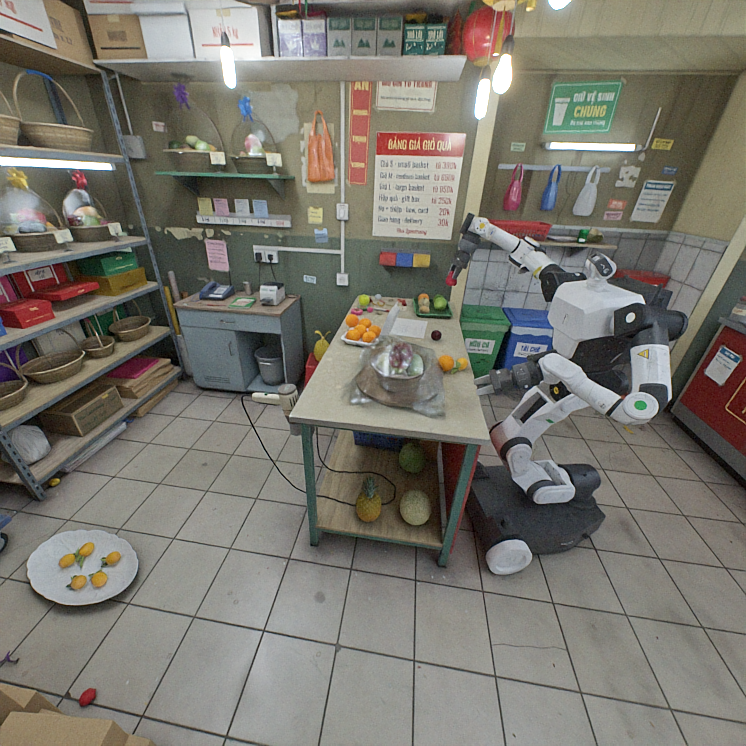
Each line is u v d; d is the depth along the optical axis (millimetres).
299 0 1536
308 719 1109
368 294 2639
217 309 2375
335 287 2651
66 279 2123
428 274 2496
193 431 2356
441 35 1641
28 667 1200
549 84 2325
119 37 1753
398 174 2205
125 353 2285
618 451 2309
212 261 2695
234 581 1486
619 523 1806
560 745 1073
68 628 1309
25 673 1185
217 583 1477
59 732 839
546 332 2664
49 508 1777
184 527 1708
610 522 1810
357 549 1635
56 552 1550
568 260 2843
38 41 1571
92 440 2085
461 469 1263
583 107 2354
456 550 1646
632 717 1135
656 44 1825
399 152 2145
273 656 1255
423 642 1309
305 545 1645
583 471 1652
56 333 2117
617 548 1678
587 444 2364
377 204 2311
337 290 2661
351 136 2145
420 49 1676
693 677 1234
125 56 1791
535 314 2842
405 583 1502
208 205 2476
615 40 1800
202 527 1711
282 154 2256
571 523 1604
